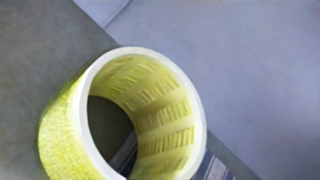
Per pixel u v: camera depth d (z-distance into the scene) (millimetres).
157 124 166
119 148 175
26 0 169
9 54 154
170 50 489
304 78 375
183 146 141
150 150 167
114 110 181
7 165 138
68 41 176
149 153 166
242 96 450
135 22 503
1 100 145
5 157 138
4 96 146
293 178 478
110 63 127
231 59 426
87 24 190
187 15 431
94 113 172
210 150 222
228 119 494
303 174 461
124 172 171
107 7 524
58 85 164
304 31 344
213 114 509
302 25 342
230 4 382
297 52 363
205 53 449
